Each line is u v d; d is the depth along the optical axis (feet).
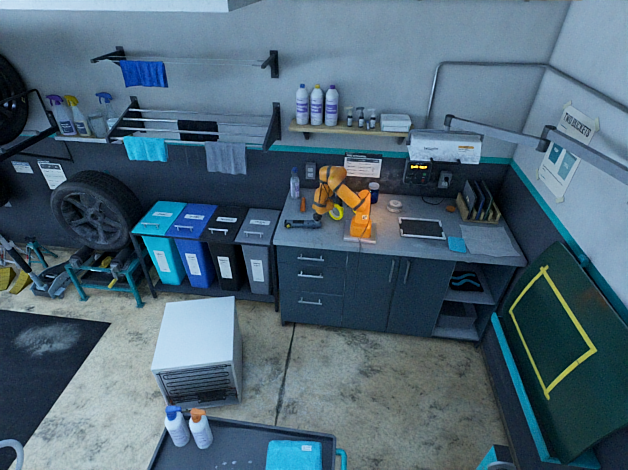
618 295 4.448
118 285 9.375
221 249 8.558
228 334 6.929
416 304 7.835
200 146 8.533
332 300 8.137
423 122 7.461
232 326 7.082
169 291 9.545
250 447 4.340
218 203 9.465
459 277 8.168
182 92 7.808
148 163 9.028
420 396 7.580
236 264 8.875
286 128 7.962
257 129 8.073
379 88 7.185
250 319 9.230
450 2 6.184
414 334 8.434
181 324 7.123
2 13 7.351
